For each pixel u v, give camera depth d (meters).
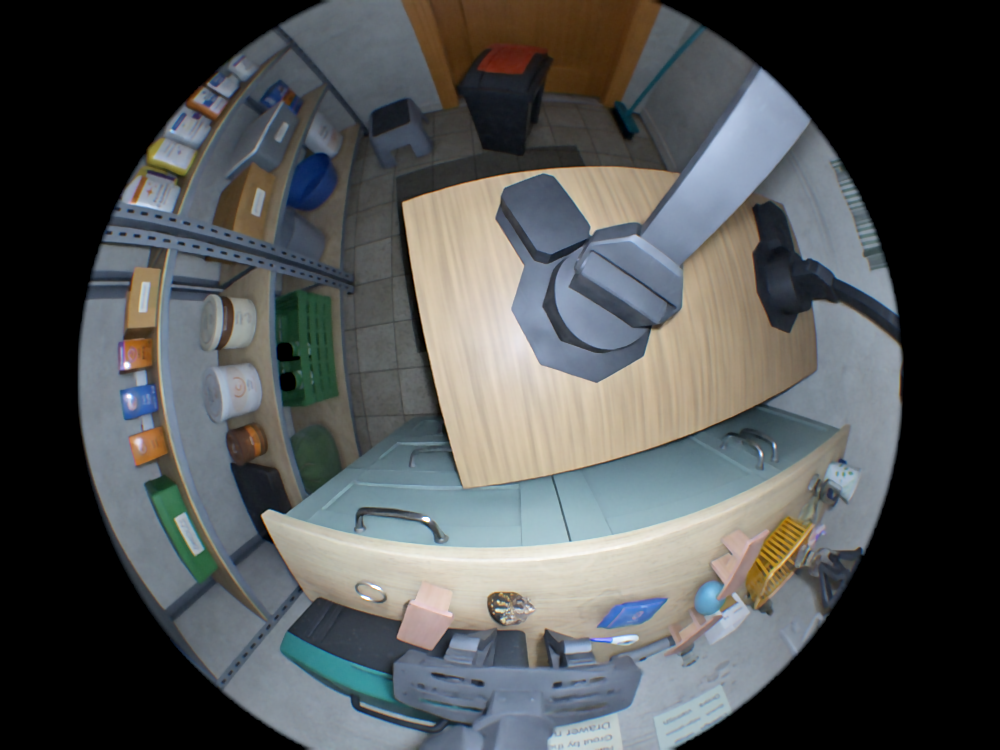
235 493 0.613
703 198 0.102
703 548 0.220
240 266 0.561
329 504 0.383
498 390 0.375
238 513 0.595
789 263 0.219
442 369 0.378
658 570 0.228
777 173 0.241
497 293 0.359
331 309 0.959
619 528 0.281
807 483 0.191
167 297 0.211
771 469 0.260
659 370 0.352
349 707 0.142
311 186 0.892
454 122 0.916
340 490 0.430
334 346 0.978
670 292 0.182
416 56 0.466
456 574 0.245
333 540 0.258
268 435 0.616
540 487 0.426
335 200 0.899
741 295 0.317
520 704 0.055
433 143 0.944
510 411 0.377
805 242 0.263
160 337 0.206
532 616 0.249
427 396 1.094
